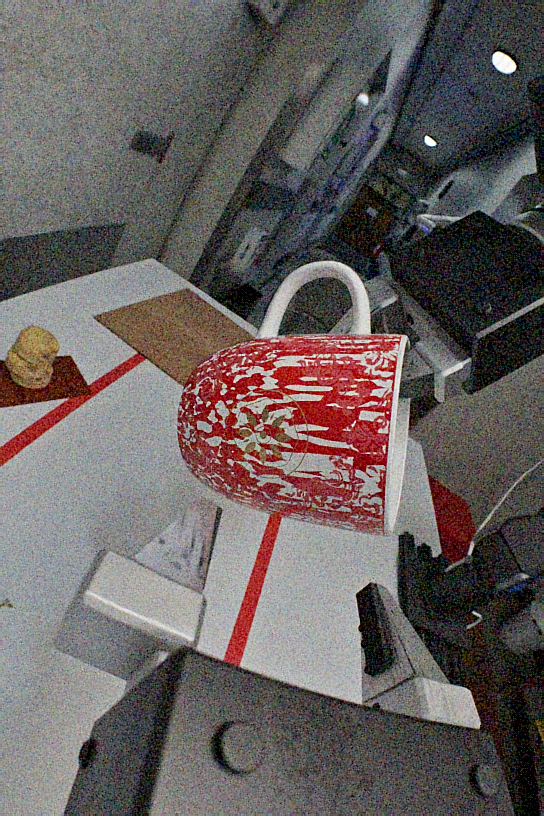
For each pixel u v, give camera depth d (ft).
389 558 1.868
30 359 1.276
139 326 2.104
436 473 6.159
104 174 2.640
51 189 2.240
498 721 4.416
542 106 0.383
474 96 8.756
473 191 10.621
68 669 0.828
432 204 16.629
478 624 5.854
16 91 1.468
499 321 0.433
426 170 21.180
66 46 1.504
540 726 3.934
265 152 4.256
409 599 1.598
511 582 1.343
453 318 0.467
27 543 0.998
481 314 0.447
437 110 11.813
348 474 0.392
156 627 0.178
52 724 0.713
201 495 1.509
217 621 1.158
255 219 5.816
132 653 0.186
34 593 0.914
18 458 1.165
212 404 0.468
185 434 0.501
